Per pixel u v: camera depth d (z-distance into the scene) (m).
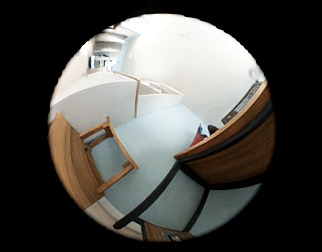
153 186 0.320
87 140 0.246
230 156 0.165
